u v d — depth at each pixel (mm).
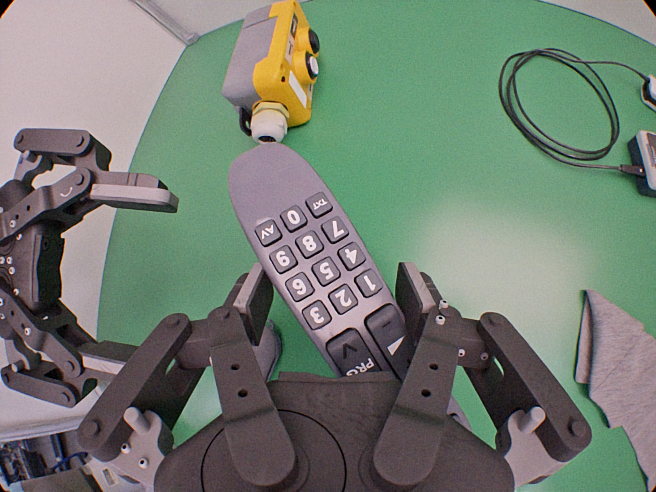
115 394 54
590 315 142
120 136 371
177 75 402
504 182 185
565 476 121
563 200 164
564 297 156
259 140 229
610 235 143
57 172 280
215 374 60
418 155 215
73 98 264
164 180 347
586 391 134
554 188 168
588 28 148
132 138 395
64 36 197
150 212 350
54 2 144
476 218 191
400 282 125
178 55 414
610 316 124
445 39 218
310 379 68
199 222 301
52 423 270
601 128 150
